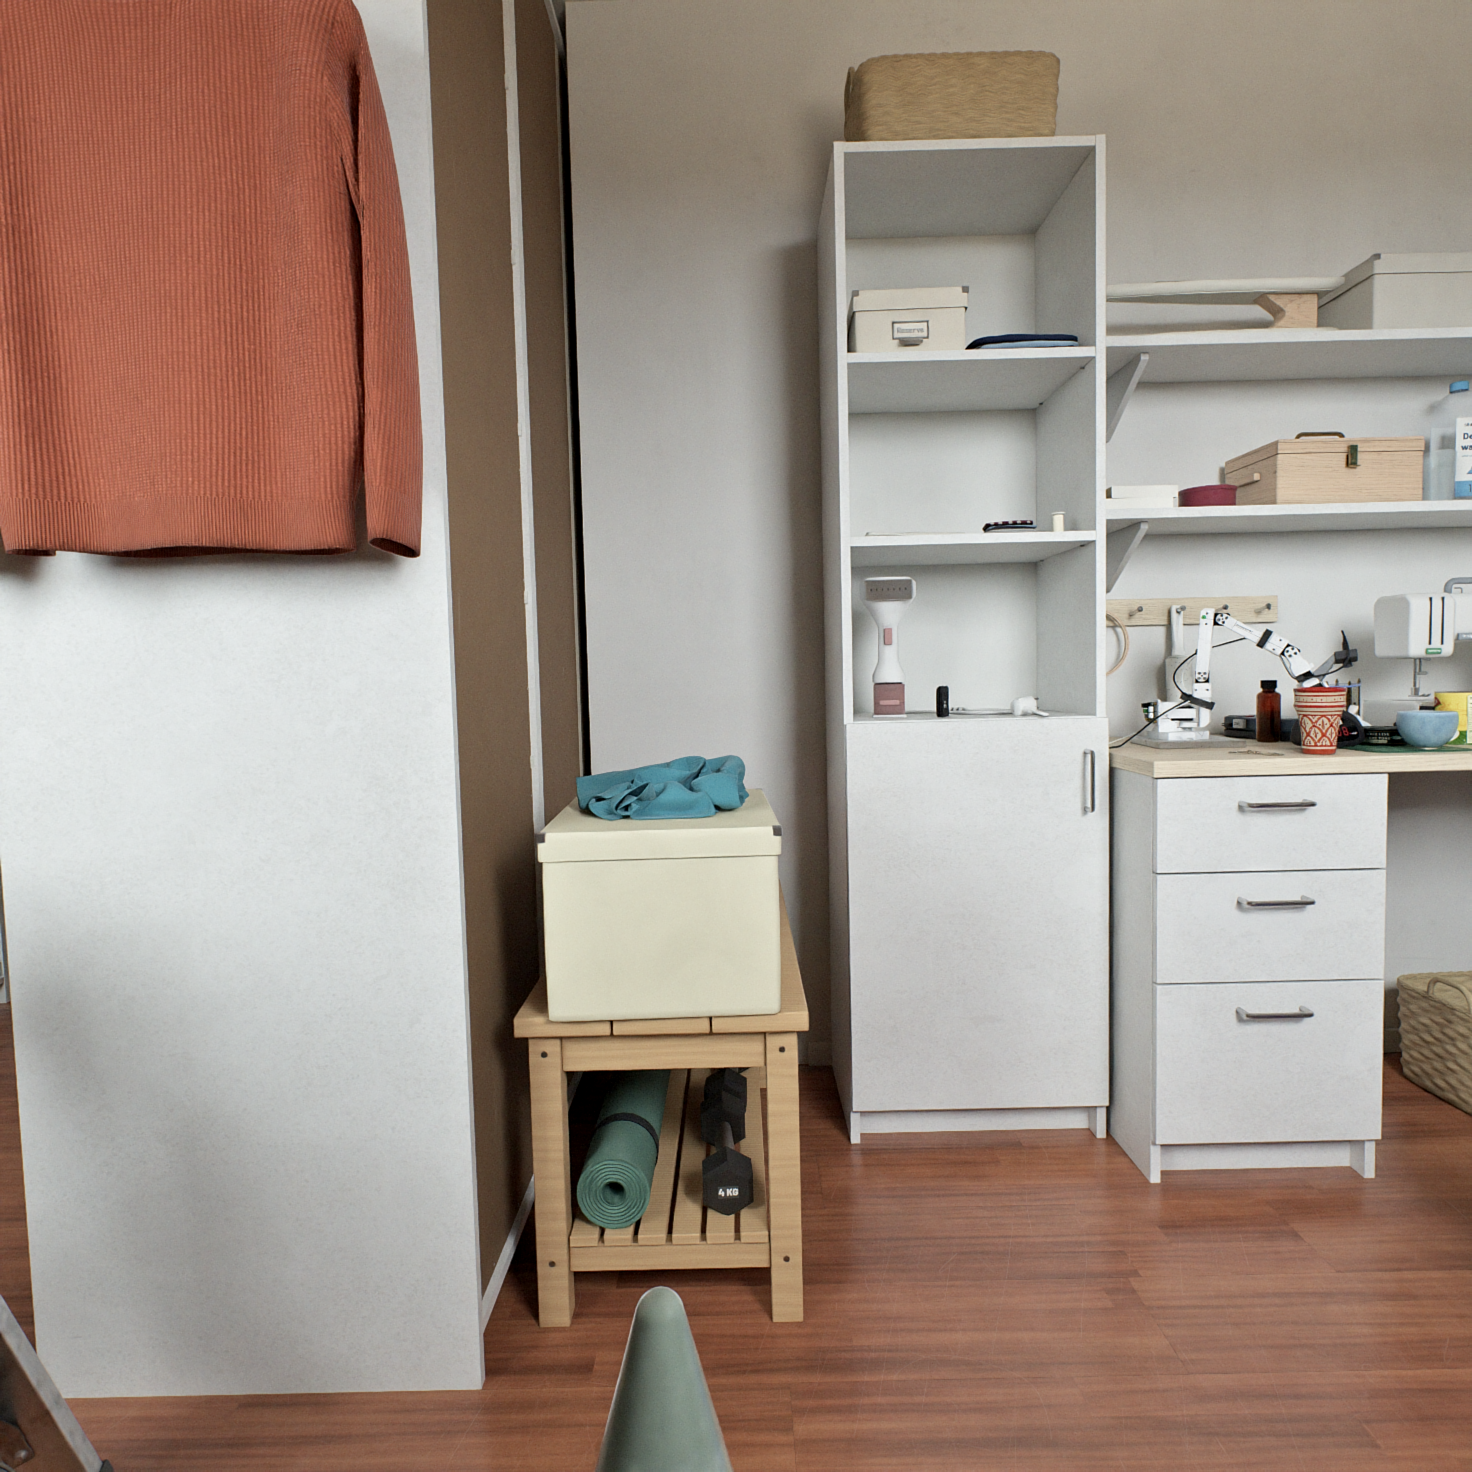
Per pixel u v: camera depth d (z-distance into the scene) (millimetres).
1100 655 1755
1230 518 1895
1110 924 1802
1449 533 2109
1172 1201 1593
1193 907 1602
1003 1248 1475
